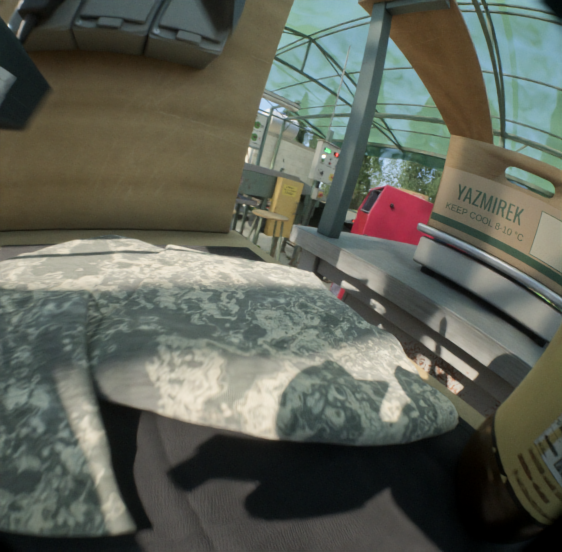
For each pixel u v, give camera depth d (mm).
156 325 92
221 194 283
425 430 63
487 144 201
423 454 63
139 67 152
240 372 69
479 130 463
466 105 386
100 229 218
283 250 3053
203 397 59
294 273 222
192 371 64
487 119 377
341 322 145
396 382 89
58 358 53
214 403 59
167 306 116
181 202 259
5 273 87
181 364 65
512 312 191
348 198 352
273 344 110
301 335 123
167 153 221
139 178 217
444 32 183
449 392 104
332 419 61
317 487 51
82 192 186
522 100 1134
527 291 173
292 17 1905
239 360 76
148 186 227
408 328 258
